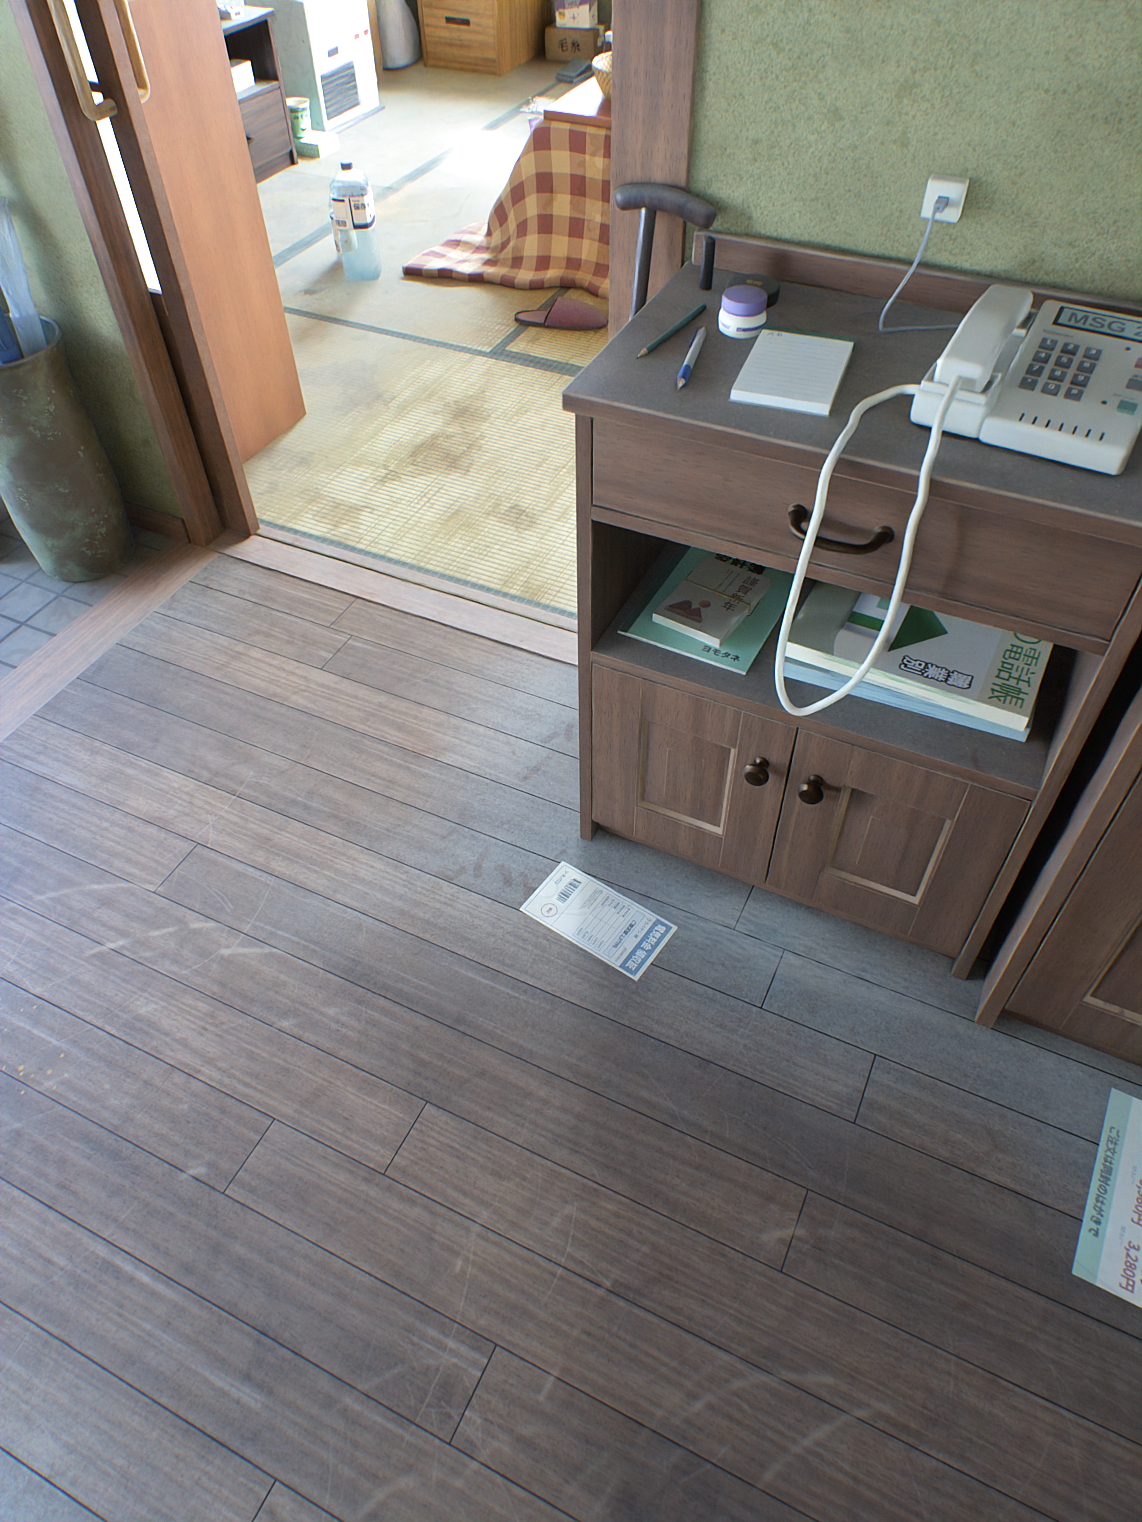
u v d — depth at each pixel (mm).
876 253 1219
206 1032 1432
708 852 1530
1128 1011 1283
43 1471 1093
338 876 1608
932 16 1045
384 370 2697
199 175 2029
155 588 2097
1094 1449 1093
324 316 2912
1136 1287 1198
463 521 2239
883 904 1434
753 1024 1429
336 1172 1300
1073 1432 1104
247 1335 1178
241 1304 1199
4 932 1547
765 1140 1320
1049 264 1148
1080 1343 1160
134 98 1621
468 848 1641
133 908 1573
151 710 1861
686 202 1237
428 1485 1080
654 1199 1272
